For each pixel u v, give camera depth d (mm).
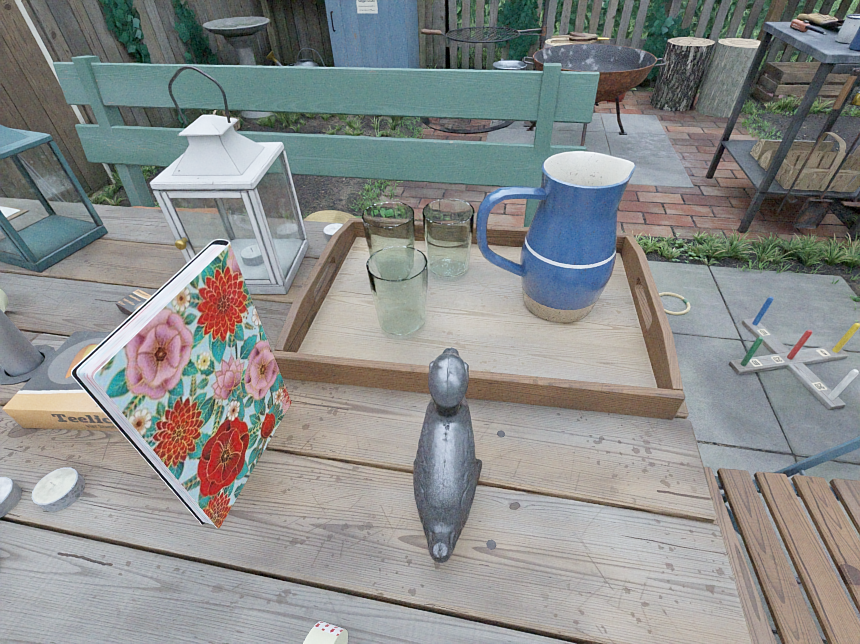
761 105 3409
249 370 419
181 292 321
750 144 2333
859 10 3222
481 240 517
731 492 709
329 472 445
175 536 402
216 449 386
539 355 543
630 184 2494
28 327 620
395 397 512
